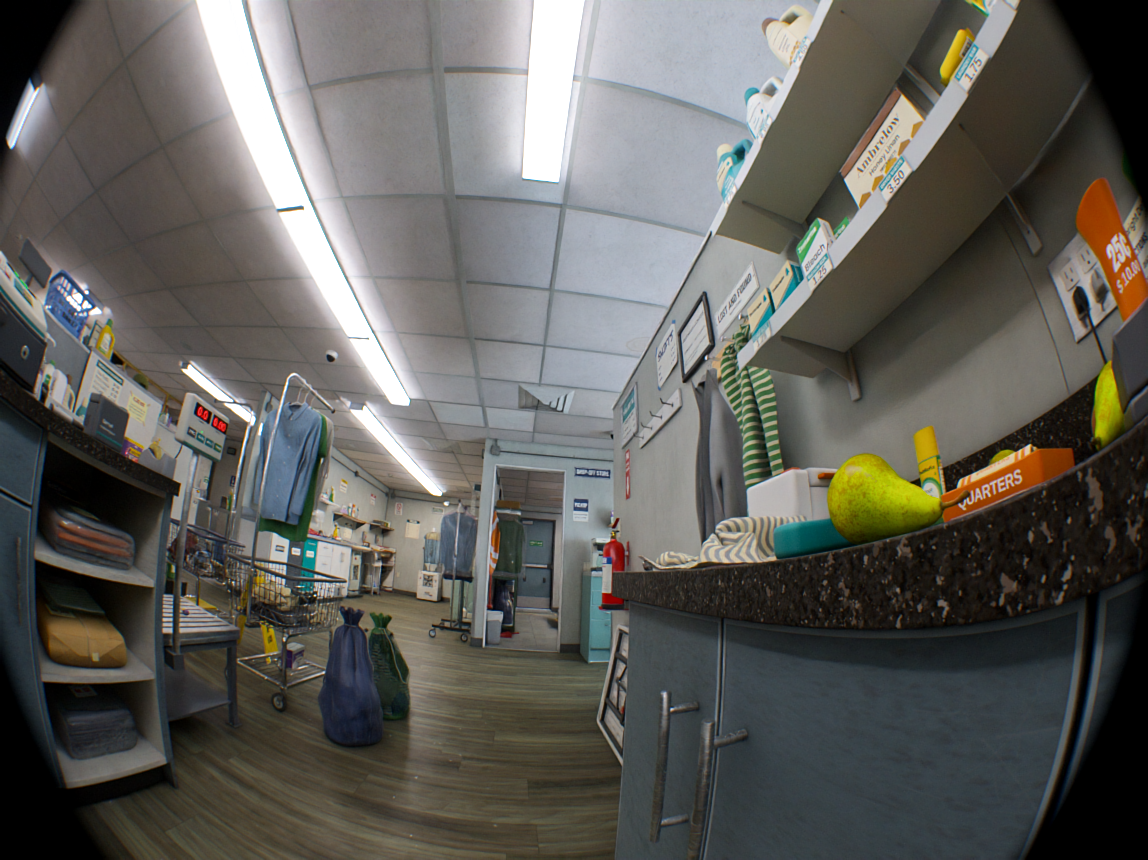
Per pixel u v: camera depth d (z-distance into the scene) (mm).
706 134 1267
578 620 4136
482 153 1423
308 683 1645
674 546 1572
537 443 4823
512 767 1313
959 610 70
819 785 128
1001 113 128
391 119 1227
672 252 1894
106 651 266
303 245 1704
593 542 4215
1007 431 263
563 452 4828
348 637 1412
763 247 903
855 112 492
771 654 217
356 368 3211
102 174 703
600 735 1725
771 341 667
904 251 395
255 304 2258
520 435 4616
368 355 2823
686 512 1491
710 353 1387
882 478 177
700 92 1108
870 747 105
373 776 981
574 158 1446
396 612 5266
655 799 261
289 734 1015
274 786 640
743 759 210
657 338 2041
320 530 5111
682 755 306
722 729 252
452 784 1086
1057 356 160
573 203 1667
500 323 2568
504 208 1701
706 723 219
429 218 1741
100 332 992
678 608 331
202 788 392
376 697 1334
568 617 4134
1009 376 261
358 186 1511
